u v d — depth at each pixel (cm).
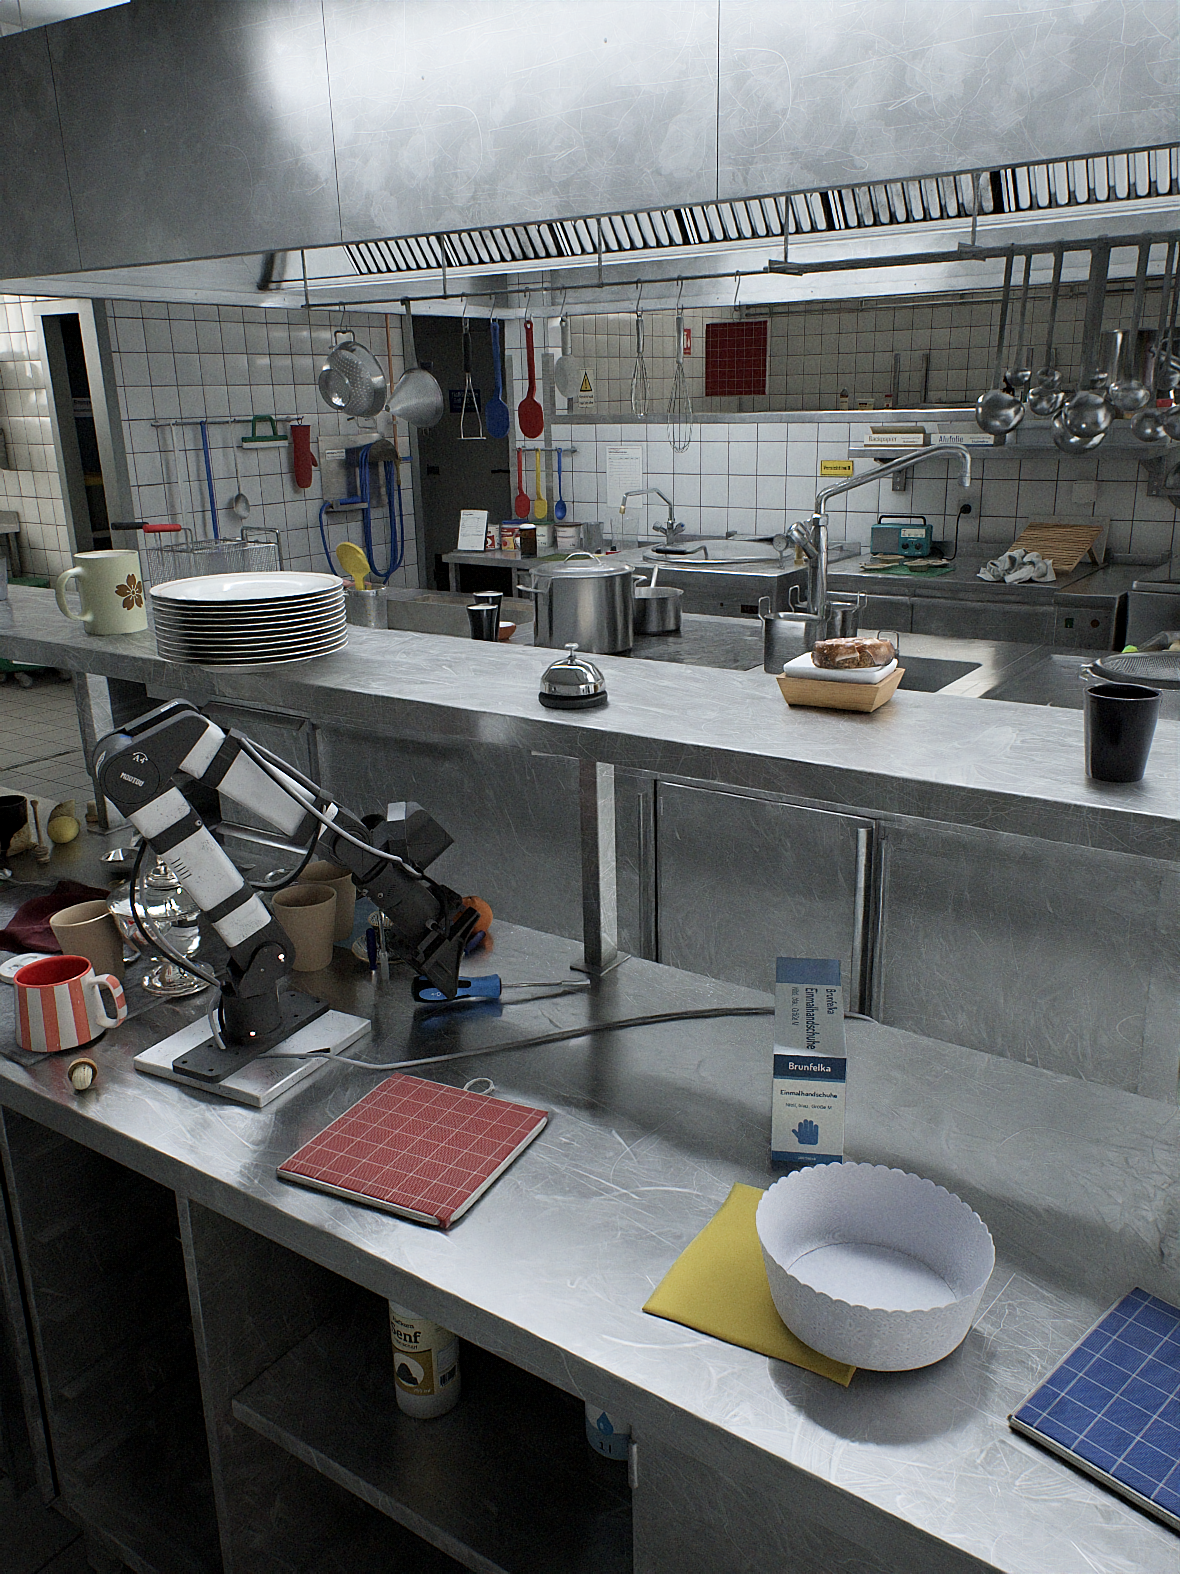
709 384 372.6
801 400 1055.8
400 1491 136.3
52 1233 165.7
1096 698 115.9
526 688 160.2
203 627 170.1
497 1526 131.8
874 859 275.0
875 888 278.5
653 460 625.0
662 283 601.7
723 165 240.0
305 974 169.4
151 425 615.5
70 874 207.2
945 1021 277.3
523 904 338.0
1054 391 327.2
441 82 270.6
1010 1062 143.7
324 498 715.3
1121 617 445.1
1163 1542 85.4
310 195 299.0
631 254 420.6
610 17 245.3
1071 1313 105.6
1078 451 327.9
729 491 605.7
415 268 472.7
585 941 168.8
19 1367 170.3
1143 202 333.4
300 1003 156.1
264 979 144.3
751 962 300.1
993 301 950.9
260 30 294.7
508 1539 130.4
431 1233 117.0
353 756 363.9
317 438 705.4
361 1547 169.3
